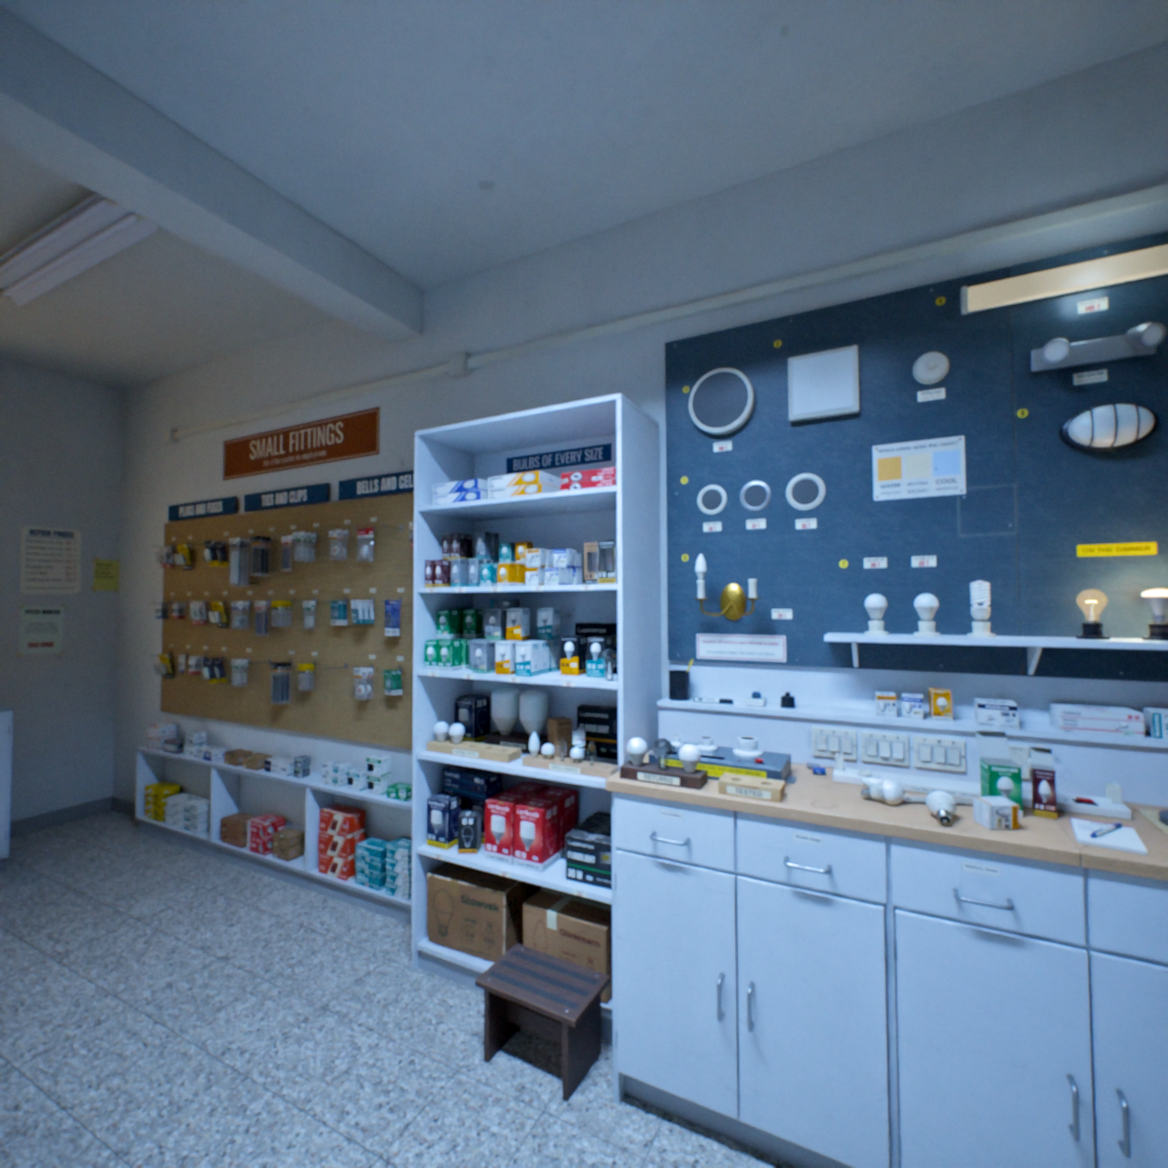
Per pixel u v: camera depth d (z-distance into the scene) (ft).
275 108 5.701
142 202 5.995
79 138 5.168
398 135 6.036
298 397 10.335
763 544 6.359
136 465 12.832
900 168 5.990
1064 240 5.346
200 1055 5.846
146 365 11.829
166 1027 6.234
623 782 5.244
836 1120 4.371
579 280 7.726
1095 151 5.261
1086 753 4.787
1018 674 5.277
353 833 8.926
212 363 11.596
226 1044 5.990
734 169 6.531
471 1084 5.480
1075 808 4.435
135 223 7.164
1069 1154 3.740
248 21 4.848
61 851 10.686
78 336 10.536
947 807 4.235
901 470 5.760
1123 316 5.011
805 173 6.426
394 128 5.947
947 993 4.070
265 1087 5.456
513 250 8.017
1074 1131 3.636
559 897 6.779
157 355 11.356
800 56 5.180
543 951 6.494
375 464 9.393
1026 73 5.356
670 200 7.031
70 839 11.230
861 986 4.319
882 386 5.861
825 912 4.448
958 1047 4.031
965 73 5.354
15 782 11.444
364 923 8.242
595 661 6.553
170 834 11.045
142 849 10.758
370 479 9.341
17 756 11.478
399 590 8.962
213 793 10.377
